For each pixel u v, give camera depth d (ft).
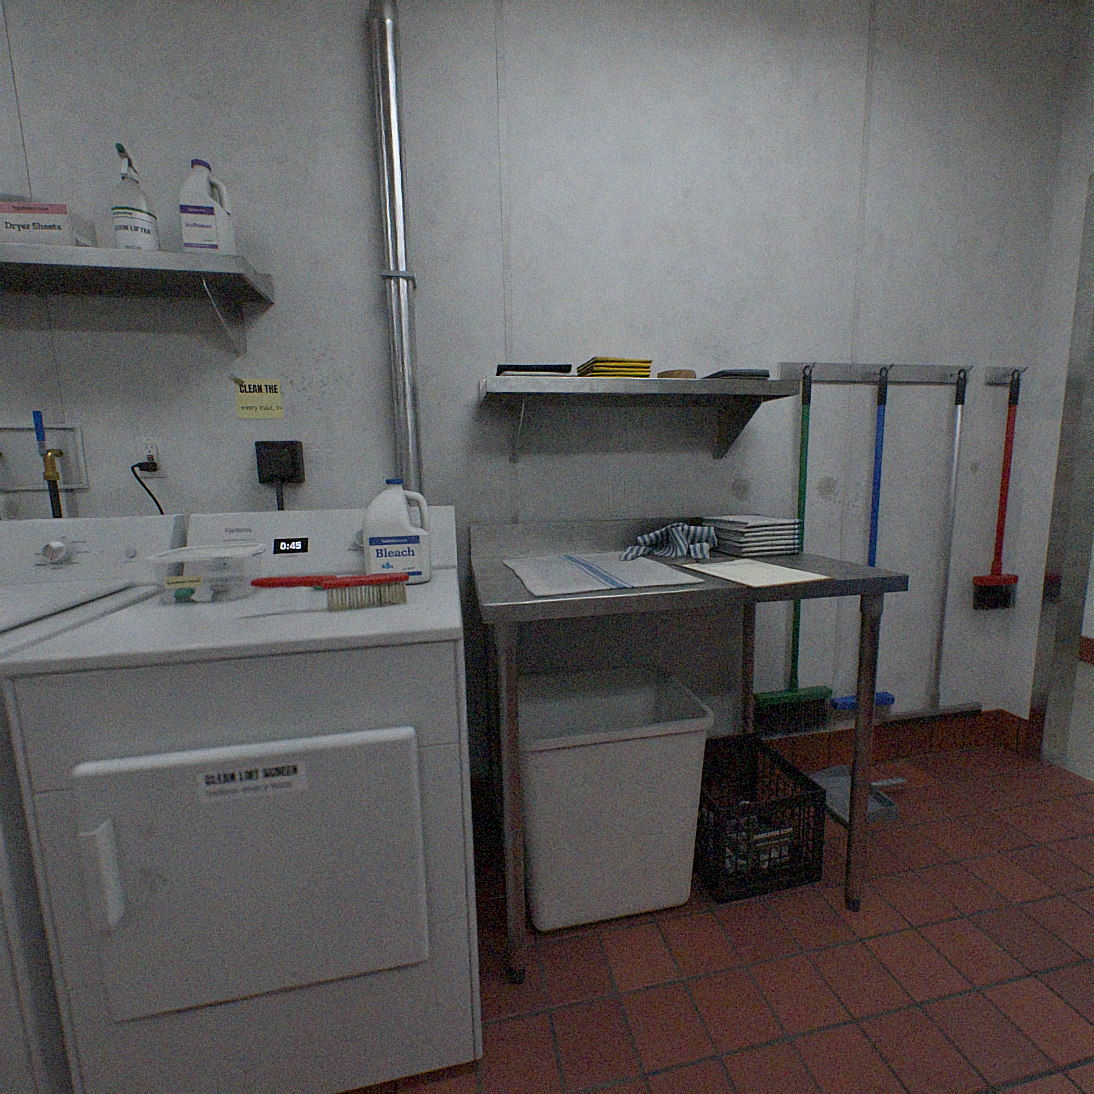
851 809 4.300
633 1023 3.550
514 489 5.288
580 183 5.033
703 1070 3.262
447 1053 3.220
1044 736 6.477
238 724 2.720
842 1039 3.422
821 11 5.273
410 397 4.752
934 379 6.056
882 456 6.096
